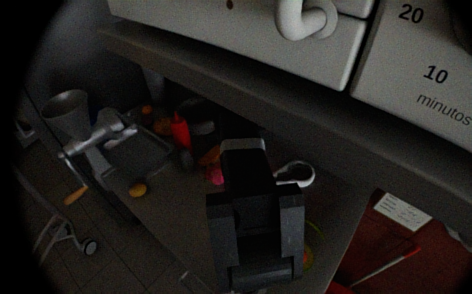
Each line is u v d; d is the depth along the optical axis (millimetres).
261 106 169
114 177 736
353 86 139
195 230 625
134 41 237
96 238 1417
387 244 846
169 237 607
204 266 559
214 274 547
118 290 1209
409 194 132
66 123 532
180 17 193
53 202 1572
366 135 139
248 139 264
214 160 801
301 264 207
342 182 762
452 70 97
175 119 681
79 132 586
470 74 92
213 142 871
